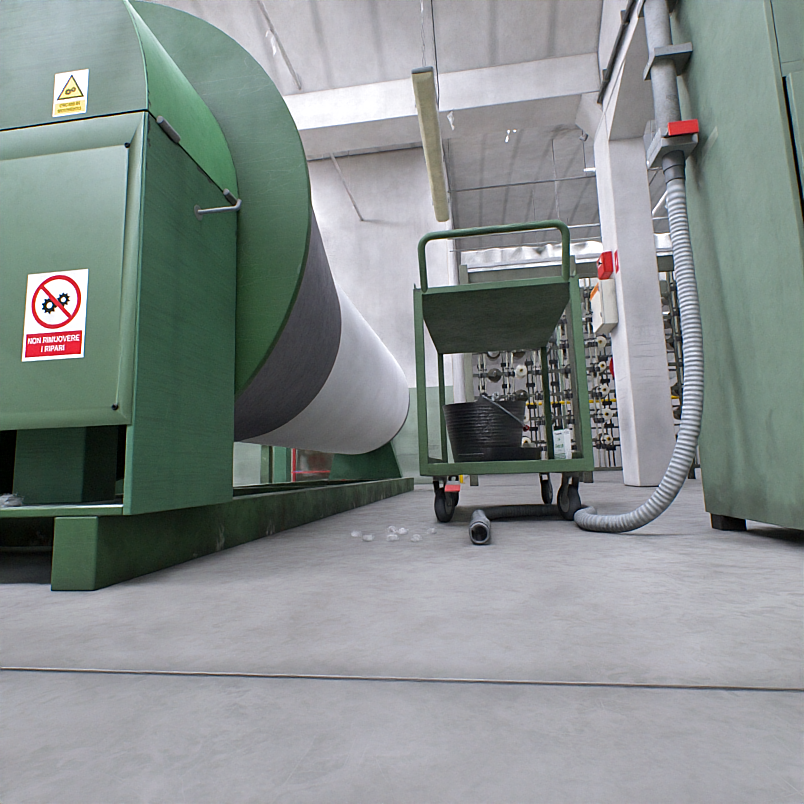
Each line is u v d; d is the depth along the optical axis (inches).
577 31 174.04
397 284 284.88
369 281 287.55
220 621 25.22
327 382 91.24
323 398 94.16
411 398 275.10
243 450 285.11
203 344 43.37
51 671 19.25
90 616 26.91
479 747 13.06
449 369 274.18
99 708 15.99
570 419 212.85
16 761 13.09
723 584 29.56
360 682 17.35
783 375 40.75
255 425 71.25
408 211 289.74
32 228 37.26
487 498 123.02
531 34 175.47
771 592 27.44
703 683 16.42
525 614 24.77
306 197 51.06
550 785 11.41
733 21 45.39
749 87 43.42
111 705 16.18
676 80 54.47
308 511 74.70
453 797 11.10
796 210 38.38
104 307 35.50
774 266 41.19
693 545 43.79
